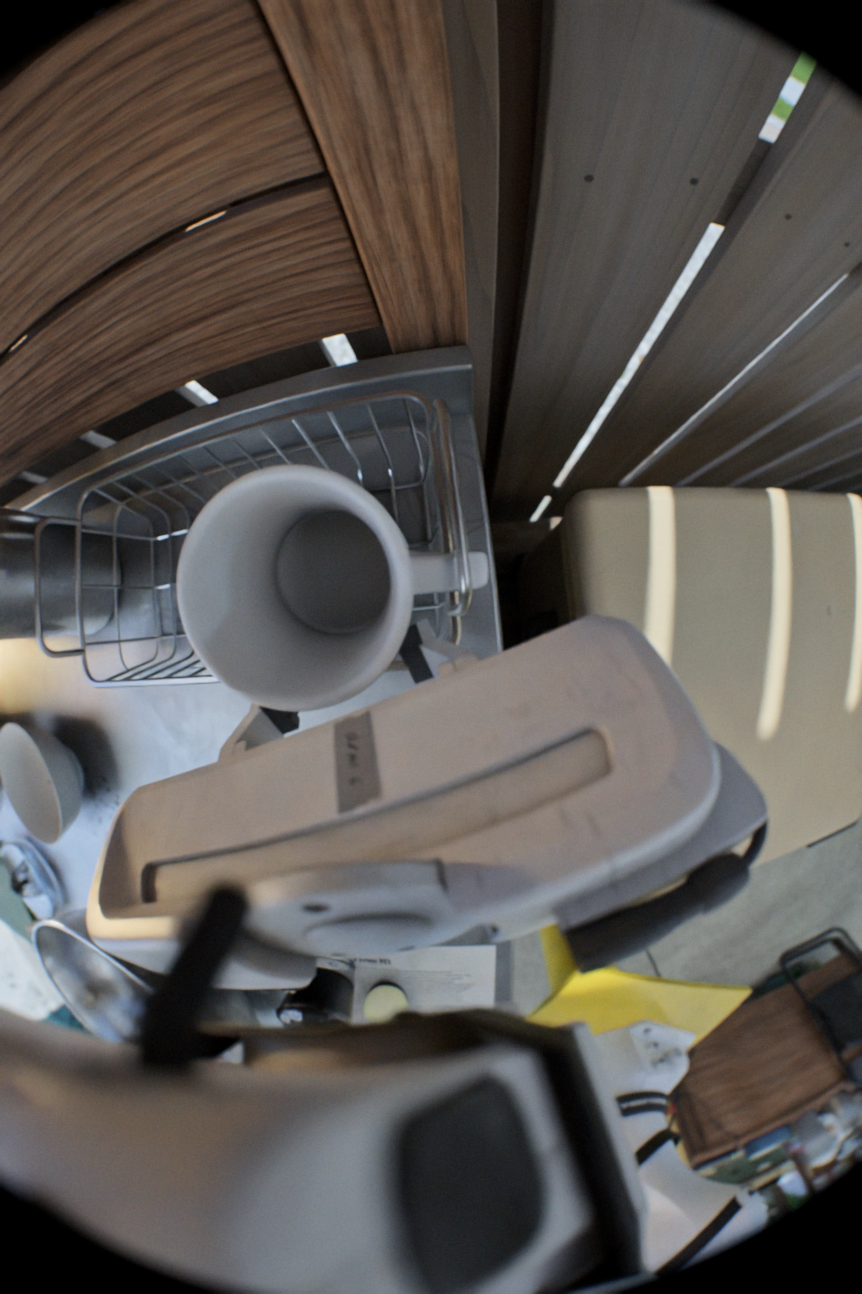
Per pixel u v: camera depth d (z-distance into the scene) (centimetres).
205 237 9.9
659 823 6.7
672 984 31.9
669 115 5.3
